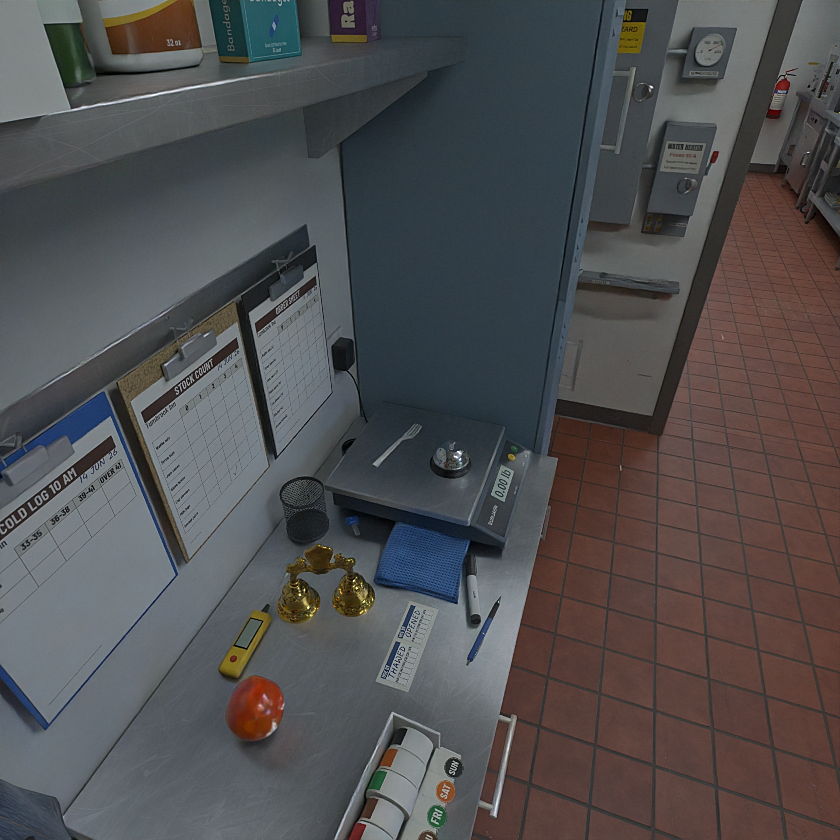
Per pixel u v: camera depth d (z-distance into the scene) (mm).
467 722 797
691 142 1973
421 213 1065
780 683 1757
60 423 573
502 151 957
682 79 1959
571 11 820
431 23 886
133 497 689
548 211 987
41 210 534
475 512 1051
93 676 718
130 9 386
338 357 1175
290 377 997
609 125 2013
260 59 494
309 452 1184
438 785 702
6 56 237
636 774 1550
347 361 1181
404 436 1194
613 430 2801
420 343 1232
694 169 2015
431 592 969
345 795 724
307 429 1154
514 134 936
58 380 580
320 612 941
